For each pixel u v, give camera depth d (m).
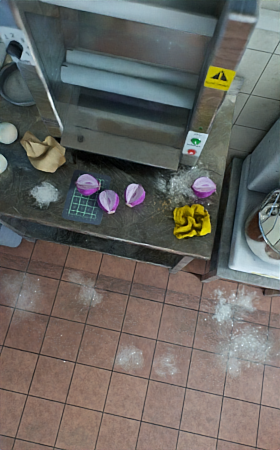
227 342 1.723
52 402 1.615
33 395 1.620
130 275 1.798
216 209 1.075
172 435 1.596
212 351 1.708
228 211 1.540
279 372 1.693
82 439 1.577
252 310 1.773
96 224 1.043
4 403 1.605
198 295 1.783
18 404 1.607
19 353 1.669
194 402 1.639
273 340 1.735
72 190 1.071
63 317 1.725
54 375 1.648
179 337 1.720
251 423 1.623
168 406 1.630
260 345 1.725
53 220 1.044
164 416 1.617
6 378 1.636
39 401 1.614
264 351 1.718
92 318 1.729
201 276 1.812
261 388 1.669
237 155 1.635
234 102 1.189
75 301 1.750
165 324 1.735
